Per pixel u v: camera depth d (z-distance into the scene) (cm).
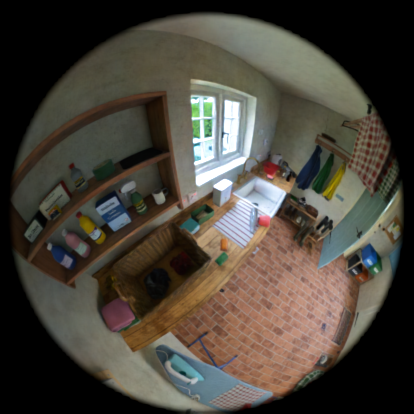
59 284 19.6
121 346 26.5
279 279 137.8
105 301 49.6
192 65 31.5
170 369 21.1
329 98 36.0
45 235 14.2
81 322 17.5
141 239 81.6
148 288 58.2
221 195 103.2
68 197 24.9
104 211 40.7
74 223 36.7
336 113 54.2
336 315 60.9
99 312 36.3
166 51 17.8
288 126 133.9
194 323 105.3
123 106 24.3
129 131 39.8
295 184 184.8
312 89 42.2
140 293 53.8
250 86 65.0
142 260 64.8
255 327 95.7
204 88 56.1
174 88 38.4
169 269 72.9
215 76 44.1
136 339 36.4
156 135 44.5
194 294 62.7
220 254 81.7
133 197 49.8
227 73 45.6
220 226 98.0
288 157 168.5
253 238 89.6
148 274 63.9
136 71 20.1
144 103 32.5
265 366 47.7
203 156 105.3
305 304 100.5
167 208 61.3
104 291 54.8
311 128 105.1
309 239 177.7
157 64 22.5
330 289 100.5
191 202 100.3
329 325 55.4
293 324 84.8
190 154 75.5
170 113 47.9
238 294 130.9
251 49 21.3
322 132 93.7
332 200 132.0
